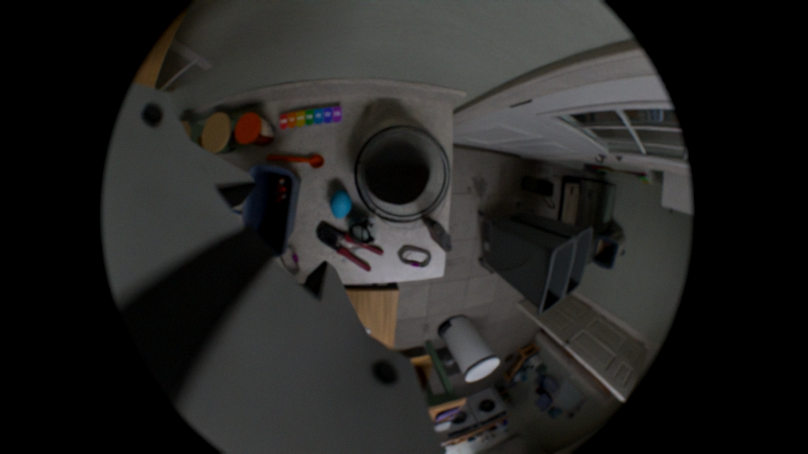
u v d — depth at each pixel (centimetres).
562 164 165.5
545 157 136.1
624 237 111.2
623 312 98.8
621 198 125.5
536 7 9.8
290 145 49.5
